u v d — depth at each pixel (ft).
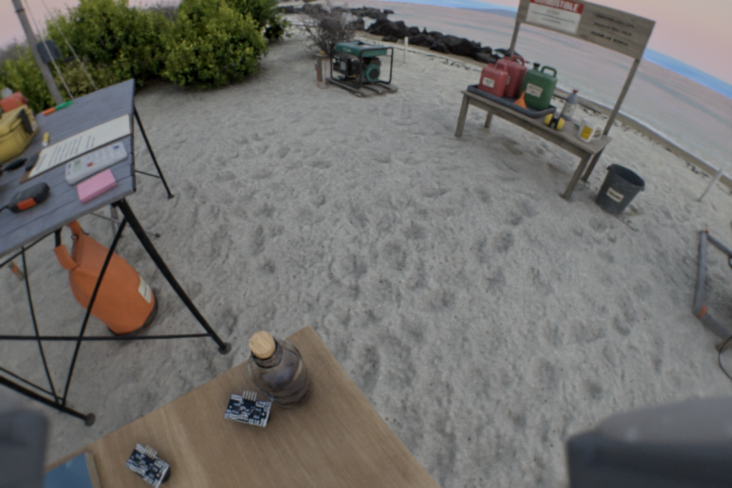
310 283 3.996
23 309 3.145
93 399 2.506
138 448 0.560
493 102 6.234
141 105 9.869
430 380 3.090
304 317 3.613
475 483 2.292
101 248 2.727
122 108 2.580
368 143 7.019
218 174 5.897
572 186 5.548
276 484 0.587
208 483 0.564
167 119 8.435
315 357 0.849
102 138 1.979
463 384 3.052
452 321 3.648
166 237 4.491
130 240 4.396
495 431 2.659
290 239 4.580
